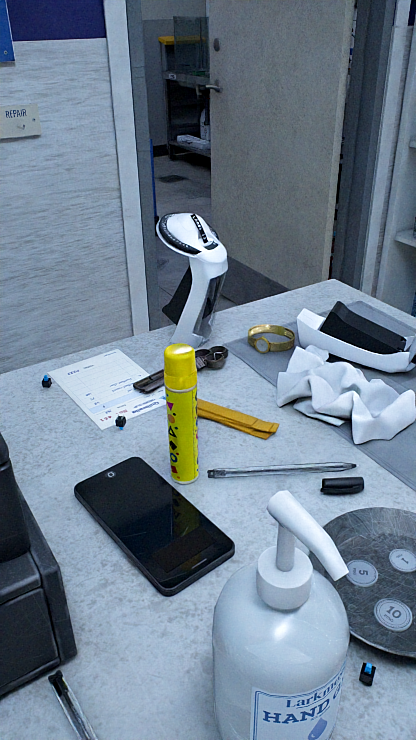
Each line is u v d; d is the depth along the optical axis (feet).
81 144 5.044
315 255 7.867
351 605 1.448
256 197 8.615
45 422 2.126
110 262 5.671
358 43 6.487
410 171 7.175
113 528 1.650
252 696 1.014
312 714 1.037
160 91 18.910
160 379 2.299
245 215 8.979
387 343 2.310
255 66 7.822
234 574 1.124
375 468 1.893
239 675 1.011
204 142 17.918
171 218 2.336
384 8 6.087
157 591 1.506
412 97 6.601
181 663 1.340
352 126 6.839
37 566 1.196
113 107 5.026
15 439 2.045
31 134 4.754
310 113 7.206
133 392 2.279
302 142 7.469
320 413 2.133
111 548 1.628
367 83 6.536
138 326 6.114
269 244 8.668
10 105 4.598
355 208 7.215
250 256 9.175
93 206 5.340
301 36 6.976
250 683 1.001
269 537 1.654
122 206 5.453
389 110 6.657
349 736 1.202
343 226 7.420
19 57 4.518
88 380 2.357
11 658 1.227
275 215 8.355
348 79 6.722
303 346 2.470
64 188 5.129
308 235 7.874
